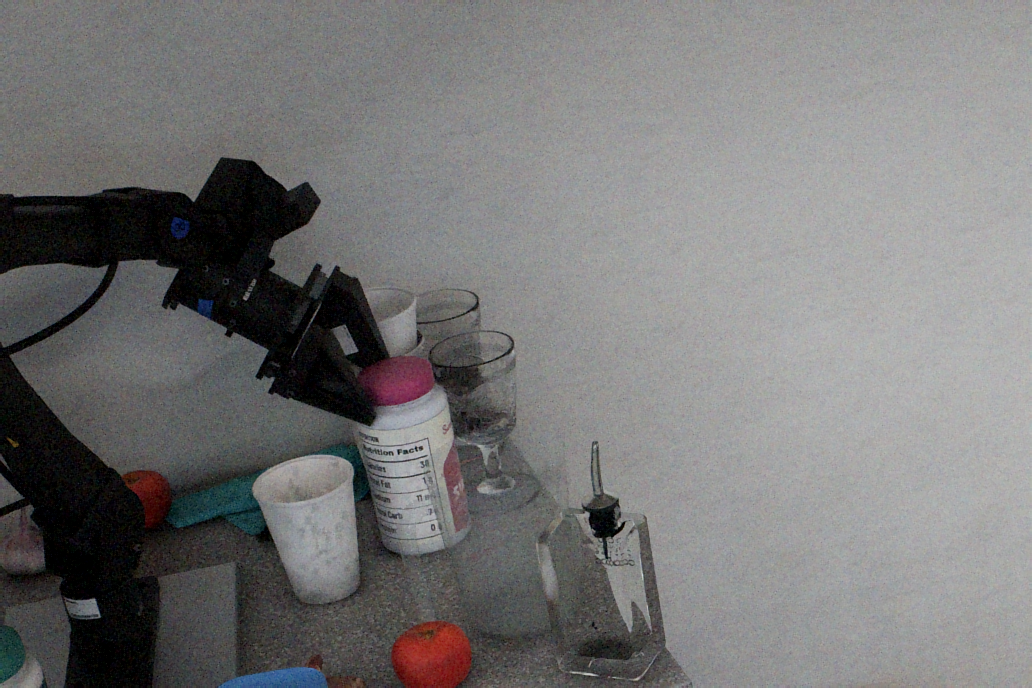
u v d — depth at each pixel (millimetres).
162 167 2012
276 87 2027
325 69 2040
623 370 2320
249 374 2141
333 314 1950
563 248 2230
